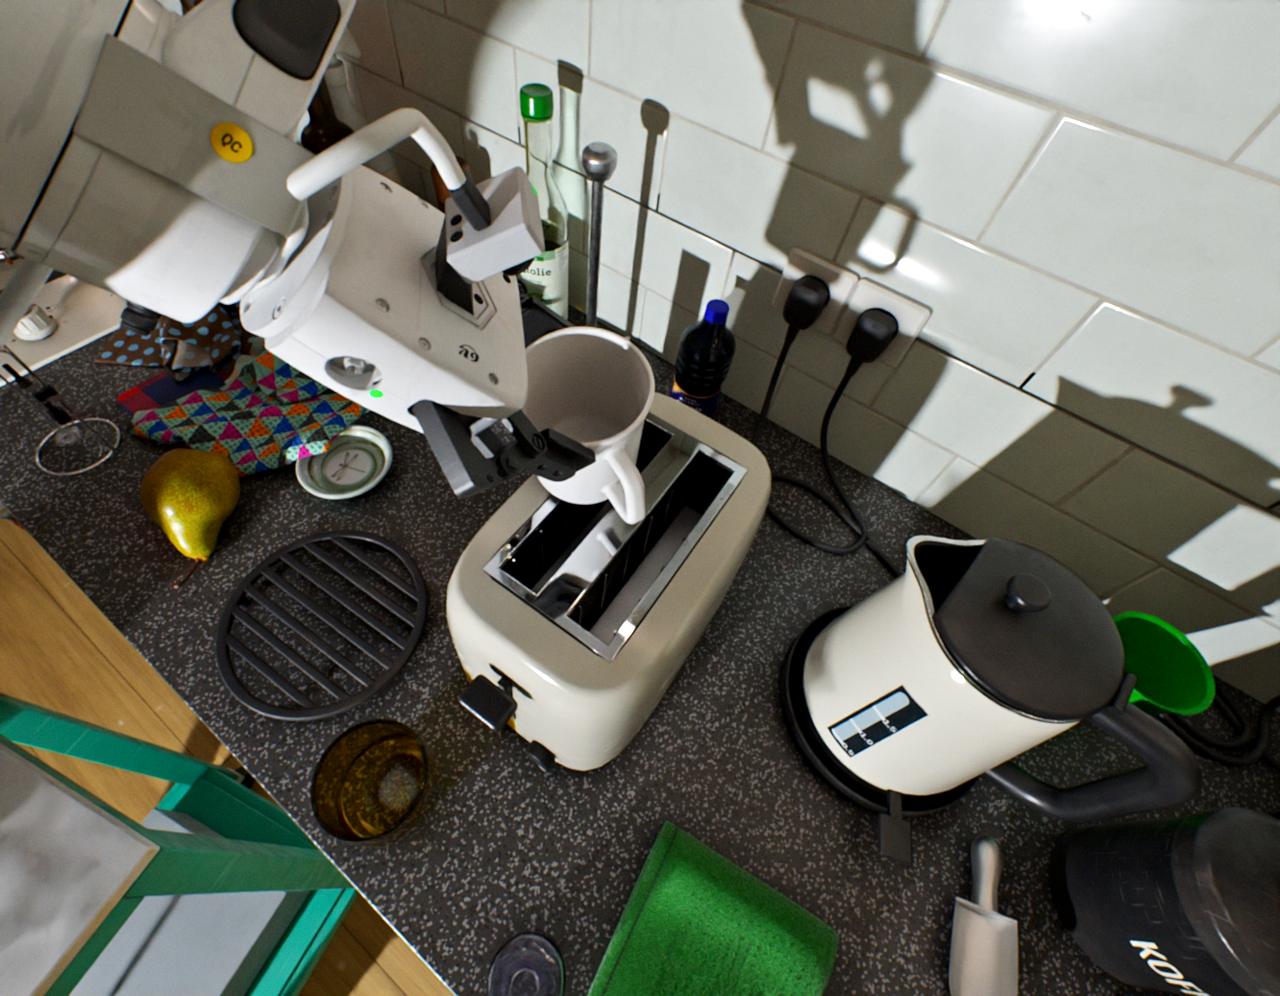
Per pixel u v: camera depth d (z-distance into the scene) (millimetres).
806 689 509
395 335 221
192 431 611
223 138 165
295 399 657
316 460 631
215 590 553
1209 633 564
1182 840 382
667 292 702
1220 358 423
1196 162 367
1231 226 376
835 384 641
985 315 501
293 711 483
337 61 694
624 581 478
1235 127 348
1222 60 335
